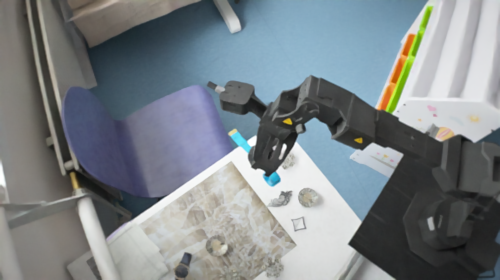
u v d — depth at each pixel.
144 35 2.096
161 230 0.885
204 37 2.114
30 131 0.972
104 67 2.005
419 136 0.525
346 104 0.489
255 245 0.889
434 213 0.824
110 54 2.037
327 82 0.497
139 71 2.008
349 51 2.149
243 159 0.965
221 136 1.429
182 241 0.880
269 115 0.539
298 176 0.958
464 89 1.262
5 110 0.835
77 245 0.988
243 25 2.162
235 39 2.122
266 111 0.546
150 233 0.881
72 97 1.041
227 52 2.086
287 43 2.136
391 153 1.635
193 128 1.426
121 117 1.904
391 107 1.593
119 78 1.985
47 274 0.719
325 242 0.902
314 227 0.914
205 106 1.458
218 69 2.042
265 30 2.159
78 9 1.601
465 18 1.308
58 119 1.131
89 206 0.598
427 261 0.856
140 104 1.937
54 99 1.166
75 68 1.513
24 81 1.060
